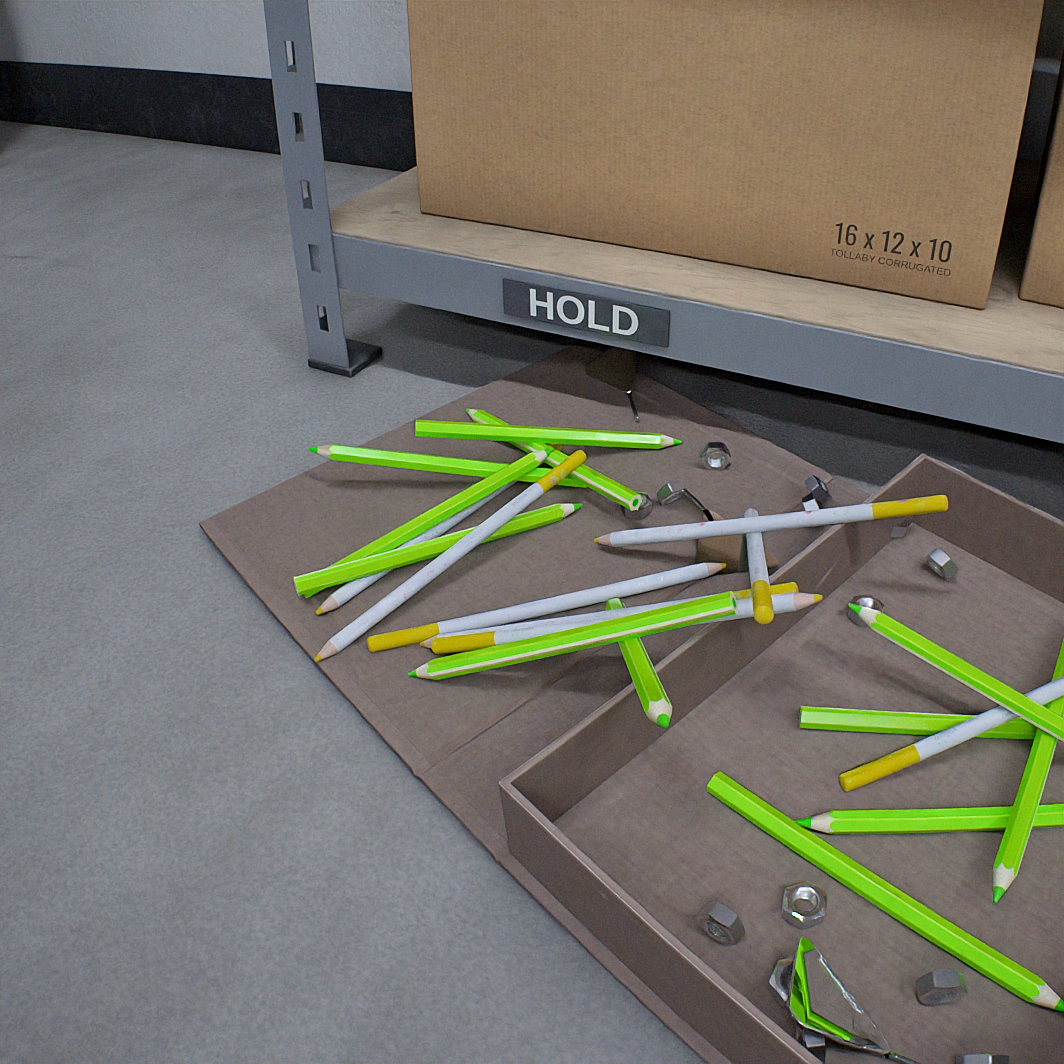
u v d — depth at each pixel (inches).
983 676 16.62
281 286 34.92
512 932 14.22
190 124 50.91
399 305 33.70
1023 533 20.00
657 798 16.15
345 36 44.77
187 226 40.19
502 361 30.36
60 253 37.55
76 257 37.18
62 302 33.49
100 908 13.88
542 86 25.04
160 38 49.18
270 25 24.45
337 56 45.47
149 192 44.13
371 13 43.66
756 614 15.16
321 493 23.54
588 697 18.22
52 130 54.51
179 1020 12.42
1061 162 22.20
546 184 26.37
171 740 17.10
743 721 17.56
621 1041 12.71
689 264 25.51
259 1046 12.24
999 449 26.64
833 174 23.32
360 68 45.30
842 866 14.56
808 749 16.98
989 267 22.94
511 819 14.51
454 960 13.74
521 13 24.27
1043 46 33.60
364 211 28.53
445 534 22.27
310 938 13.88
